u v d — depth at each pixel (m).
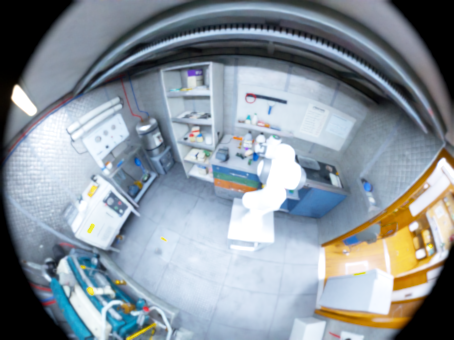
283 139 1.546
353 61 0.197
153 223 1.583
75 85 0.357
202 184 2.183
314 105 1.075
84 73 0.295
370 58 0.168
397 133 0.411
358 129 1.007
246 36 0.309
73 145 0.664
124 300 0.509
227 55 0.856
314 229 1.598
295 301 0.878
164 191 2.019
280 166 0.451
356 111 0.884
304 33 0.211
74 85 0.339
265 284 1.100
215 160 1.343
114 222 1.097
